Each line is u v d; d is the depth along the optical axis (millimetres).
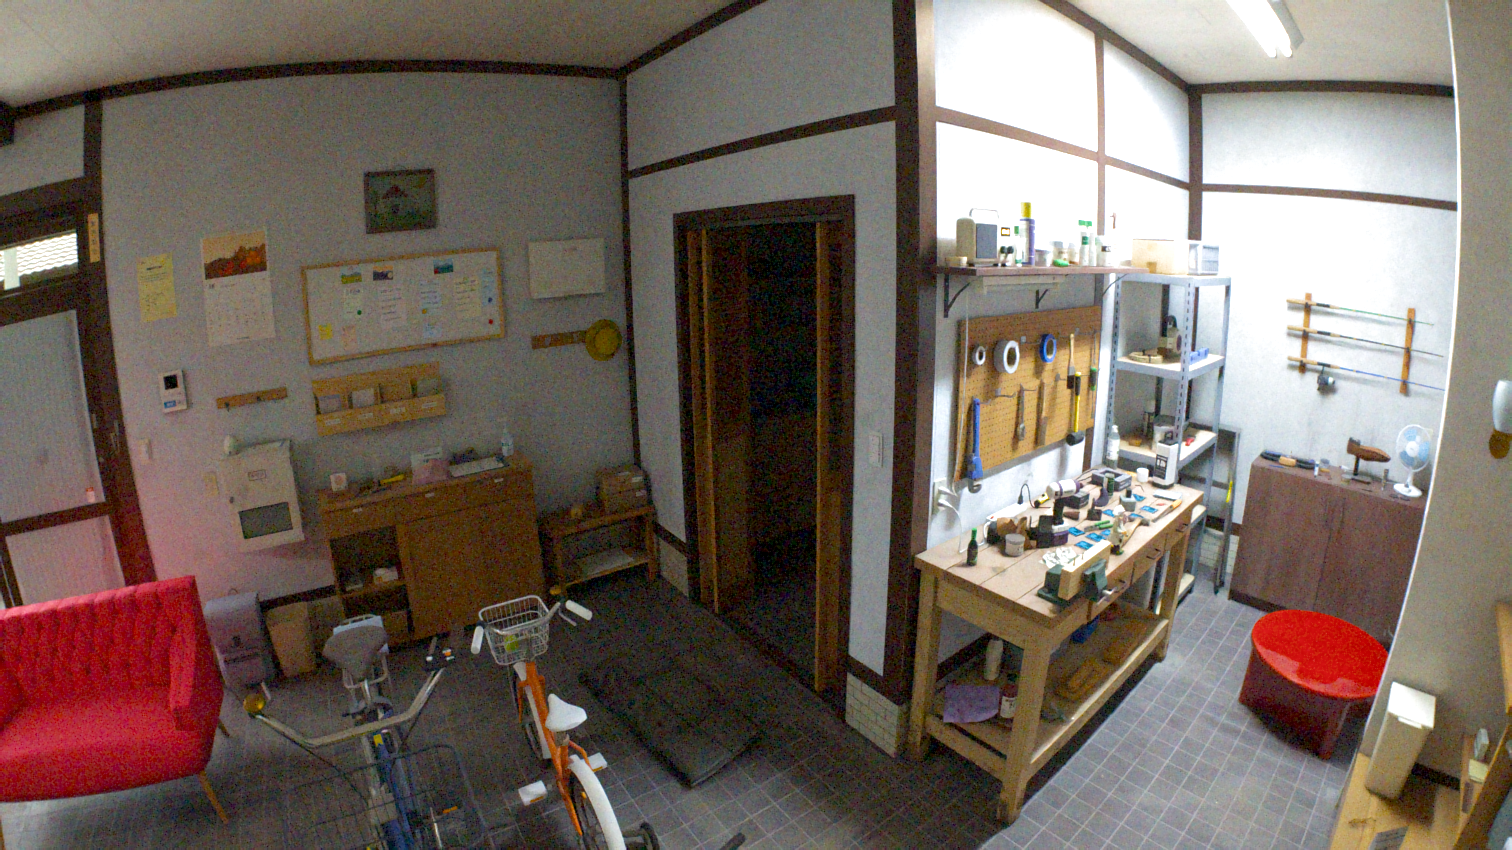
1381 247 2755
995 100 2345
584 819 2143
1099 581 1949
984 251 2192
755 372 4876
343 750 2524
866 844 2187
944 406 2408
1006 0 2314
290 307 2984
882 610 2582
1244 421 3653
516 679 2638
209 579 2865
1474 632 1406
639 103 3705
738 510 3831
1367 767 1697
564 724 2010
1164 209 3499
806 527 4796
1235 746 2352
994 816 2251
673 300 3654
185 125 2468
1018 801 2183
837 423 2837
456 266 3496
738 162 2975
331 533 2994
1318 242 3087
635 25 3059
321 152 2943
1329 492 2913
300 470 3132
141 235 2425
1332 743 2093
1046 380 2802
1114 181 3034
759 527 4531
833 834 2243
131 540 2556
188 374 2691
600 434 4217
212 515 2850
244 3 1915
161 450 2639
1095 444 3277
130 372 2486
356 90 2989
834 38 2350
